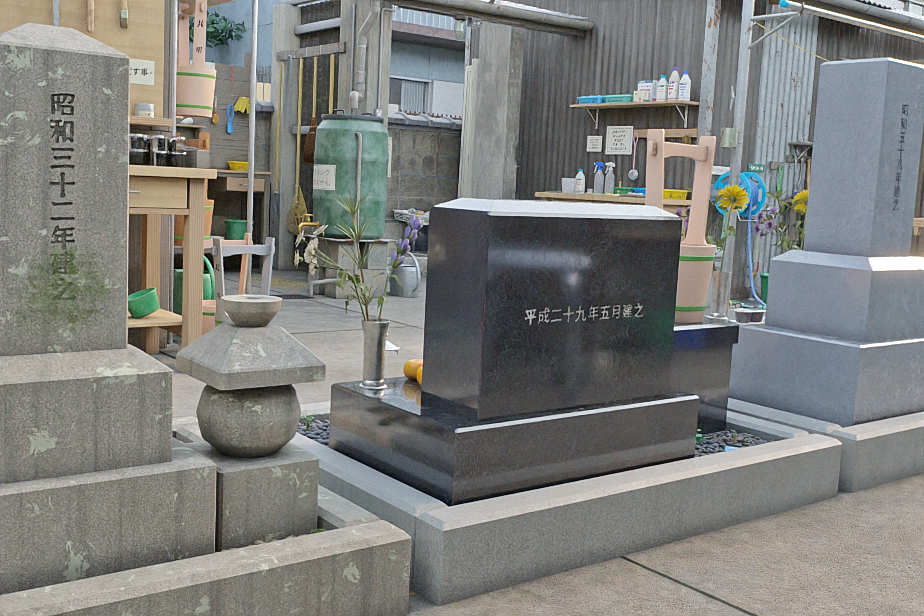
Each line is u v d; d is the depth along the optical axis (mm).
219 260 3999
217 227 8070
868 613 1942
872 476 2804
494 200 2076
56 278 1574
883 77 2973
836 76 3096
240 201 8176
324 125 6461
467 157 8770
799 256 3154
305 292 6762
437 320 2165
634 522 2197
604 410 2254
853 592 2043
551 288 2143
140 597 1512
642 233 2296
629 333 2313
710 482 2347
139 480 1613
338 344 4744
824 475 2649
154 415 1651
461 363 2102
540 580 2027
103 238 1611
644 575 2081
